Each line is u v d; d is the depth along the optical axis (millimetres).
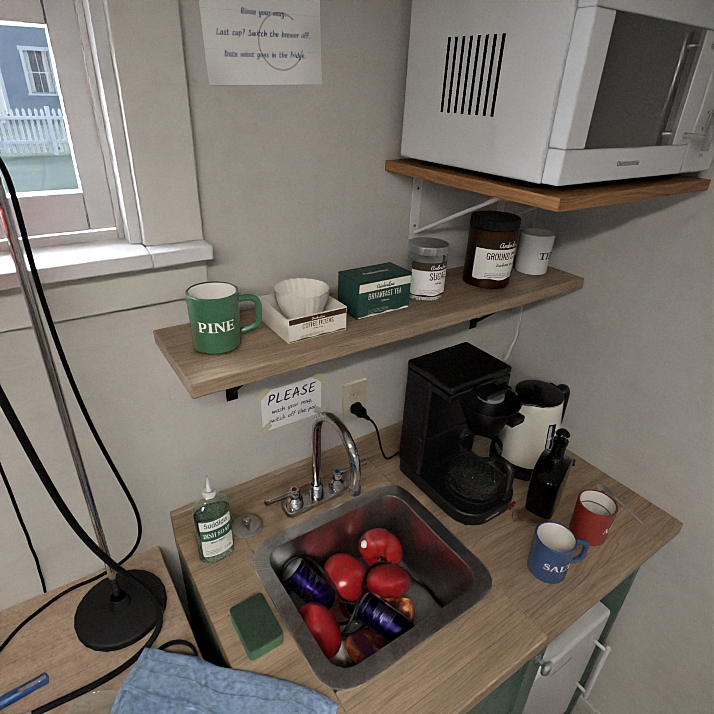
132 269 748
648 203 1064
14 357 761
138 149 723
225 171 823
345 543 1189
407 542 1208
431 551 1133
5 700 775
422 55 840
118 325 830
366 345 877
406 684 826
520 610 953
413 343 1264
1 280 659
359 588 1113
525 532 1122
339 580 1107
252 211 879
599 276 1196
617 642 1410
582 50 619
